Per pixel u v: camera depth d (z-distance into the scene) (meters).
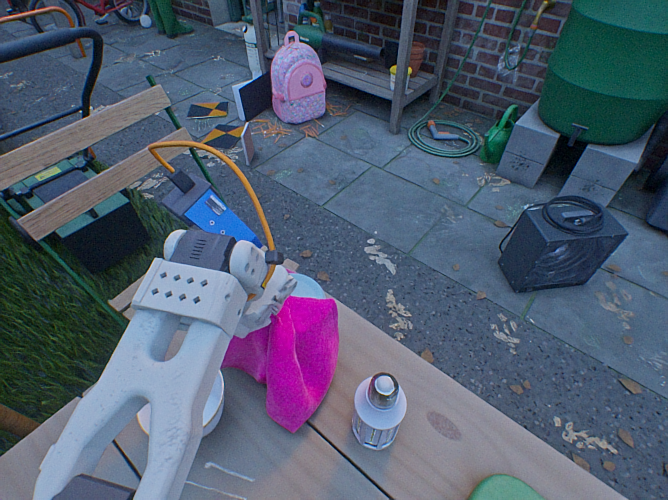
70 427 0.169
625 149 1.564
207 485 0.366
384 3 2.348
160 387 0.176
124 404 0.177
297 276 0.426
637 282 1.459
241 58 3.033
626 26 1.261
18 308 1.371
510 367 1.230
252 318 0.275
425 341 1.296
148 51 3.150
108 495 0.157
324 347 0.397
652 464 1.035
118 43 3.285
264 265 0.239
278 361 0.356
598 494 0.358
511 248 1.414
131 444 0.391
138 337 0.190
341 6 2.556
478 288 1.445
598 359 1.244
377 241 1.625
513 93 2.163
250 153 2.021
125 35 3.422
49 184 1.434
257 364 0.401
